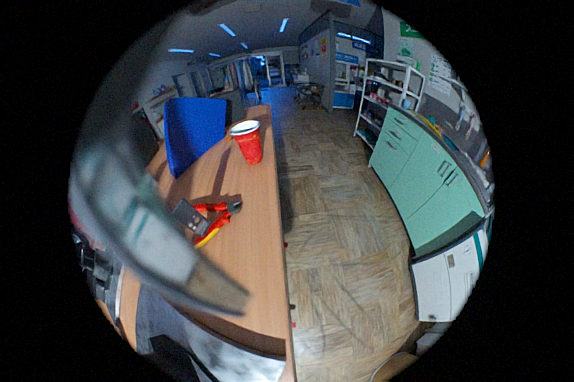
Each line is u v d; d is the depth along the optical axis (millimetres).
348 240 928
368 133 1606
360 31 1060
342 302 651
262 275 193
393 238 852
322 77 2184
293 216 1115
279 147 1763
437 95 334
